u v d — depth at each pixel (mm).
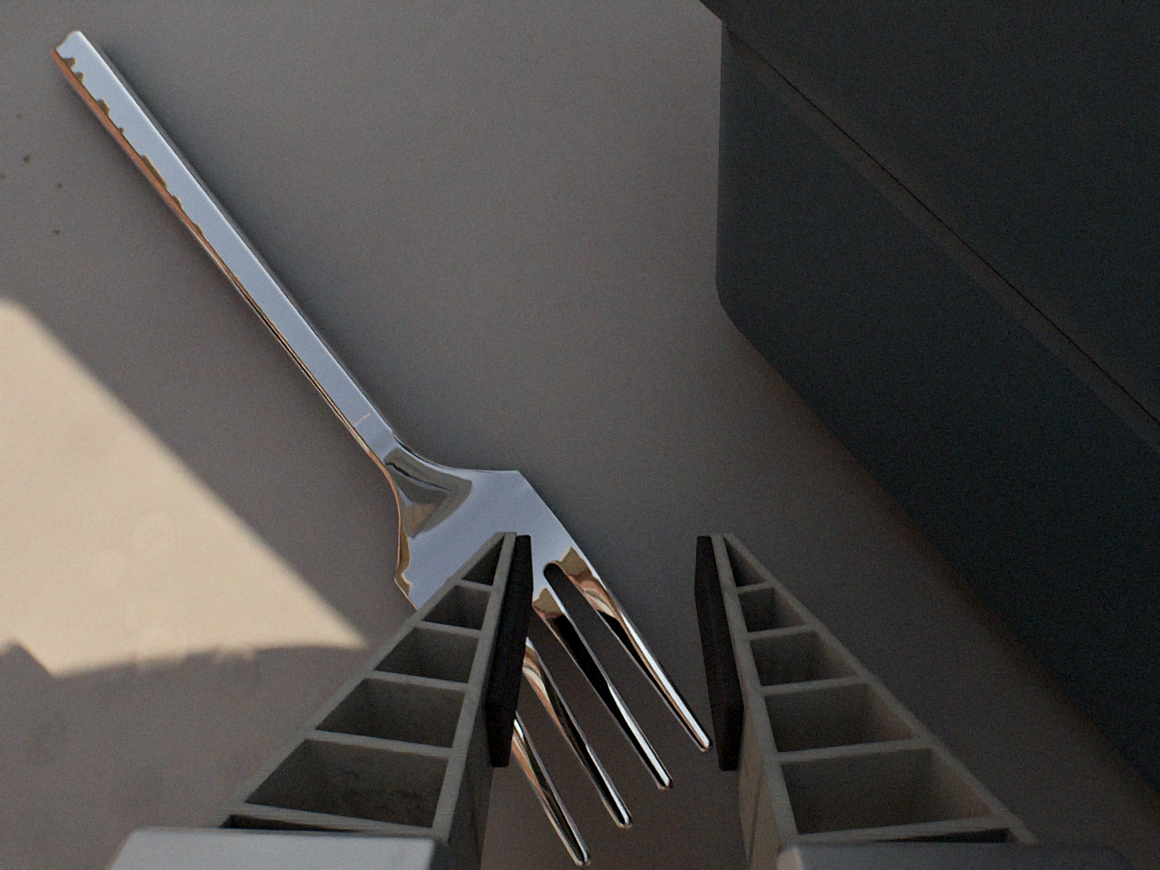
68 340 153
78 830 125
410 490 126
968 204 54
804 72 61
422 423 136
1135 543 63
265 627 130
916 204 61
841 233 72
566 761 117
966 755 109
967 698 111
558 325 138
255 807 67
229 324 148
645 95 149
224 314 149
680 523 124
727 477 125
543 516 125
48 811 126
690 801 113
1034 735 108
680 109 147
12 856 125
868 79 55
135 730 128
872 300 75
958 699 111
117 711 129
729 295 112
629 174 144
